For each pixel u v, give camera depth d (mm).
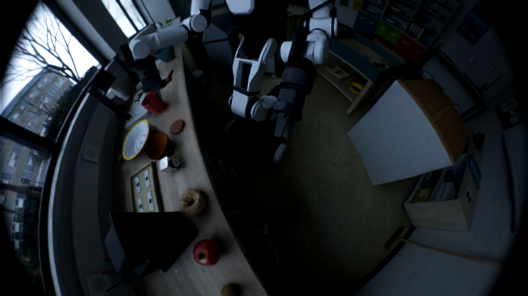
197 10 302
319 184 1046
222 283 258
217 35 1021
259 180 1102
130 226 153
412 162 541
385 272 561
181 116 496
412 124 490
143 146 404
